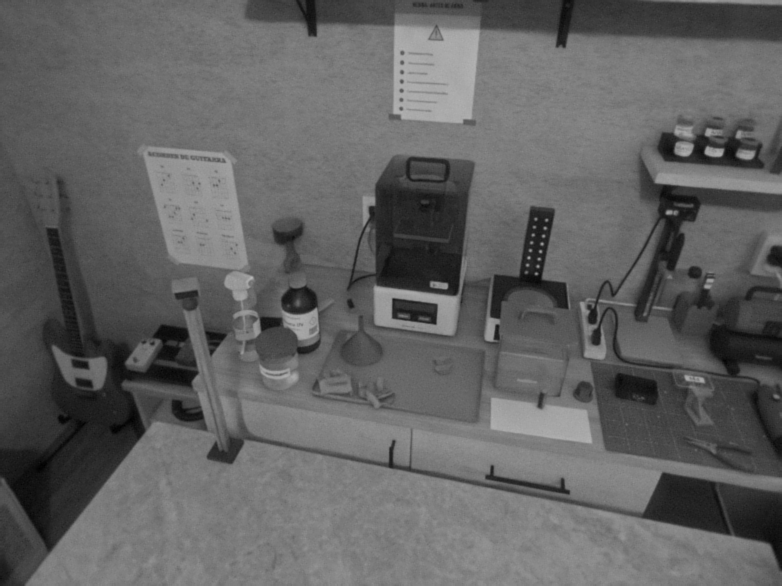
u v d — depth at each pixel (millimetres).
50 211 1740
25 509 1899
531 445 1173
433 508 1060
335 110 1472
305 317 1328
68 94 1623
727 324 1331
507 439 1179
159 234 1845
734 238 1429
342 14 1334
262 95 1493
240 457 1159
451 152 1467
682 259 1492
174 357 1822
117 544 992
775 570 962
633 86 1283
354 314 1543
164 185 1728
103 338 2210
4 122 1729
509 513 1052
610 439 1164
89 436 2175
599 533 1019
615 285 1580
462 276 1466
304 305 1311
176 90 1540
